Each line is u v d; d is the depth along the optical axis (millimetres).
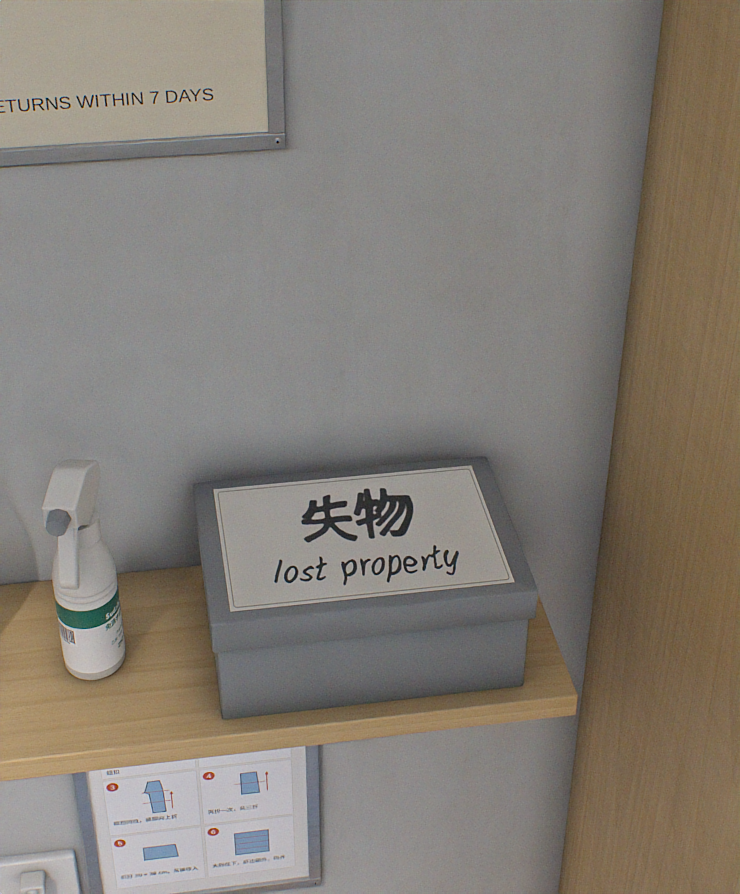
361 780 1549
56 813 1506
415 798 1578
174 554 1344
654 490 1245
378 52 1109
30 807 1495
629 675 1361
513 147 1170
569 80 1146
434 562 1197
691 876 1241
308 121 1131
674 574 1215
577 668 1507
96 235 1156
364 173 1163
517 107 1152
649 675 1303
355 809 1573
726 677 1121
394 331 1248
